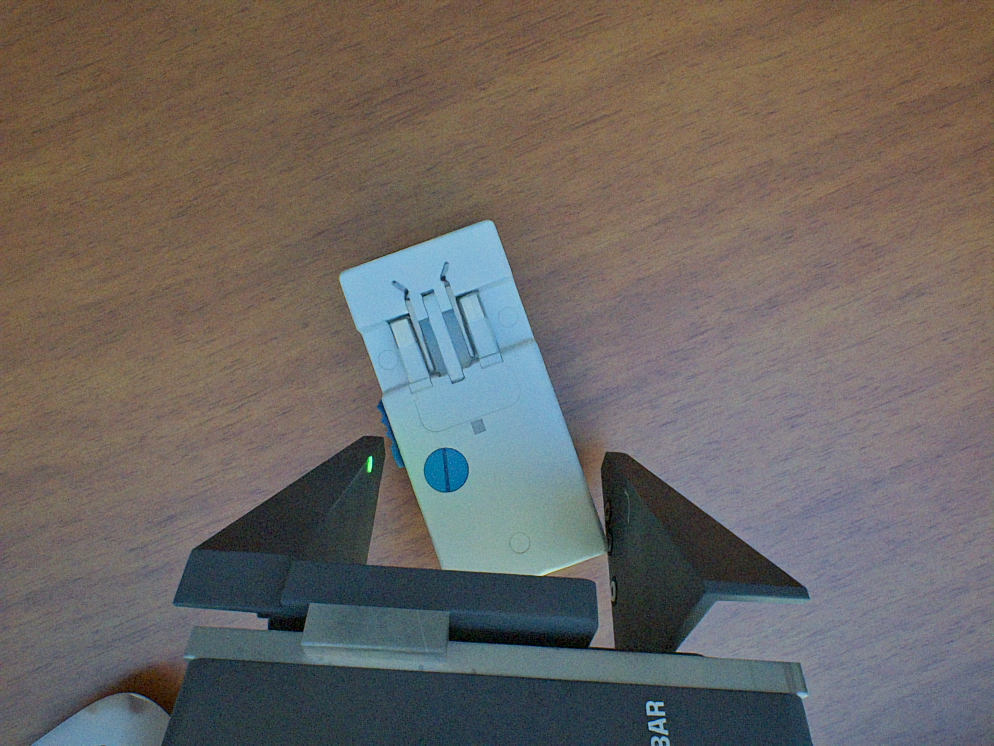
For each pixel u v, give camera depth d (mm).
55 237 230
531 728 100
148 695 229
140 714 211
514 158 227
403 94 228
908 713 225
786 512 226
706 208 226
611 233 227
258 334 228
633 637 161
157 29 229
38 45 230
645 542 156
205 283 229
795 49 226
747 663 108
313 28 229
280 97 229
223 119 229
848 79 226
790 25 226
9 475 230
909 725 225
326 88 228
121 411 229
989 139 225
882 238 225
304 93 229
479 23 228
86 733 208
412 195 228
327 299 228
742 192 226
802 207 226
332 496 148
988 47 225
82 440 229
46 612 229
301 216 228
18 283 230
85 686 229
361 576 109
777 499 226
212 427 229
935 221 225
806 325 226
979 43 225
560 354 227
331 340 228
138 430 229
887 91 226
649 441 226
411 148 228
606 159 227
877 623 225
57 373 229
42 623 229
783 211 226
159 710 215
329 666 104
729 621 226
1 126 230
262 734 97
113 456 229
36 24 230
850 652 225
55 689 229
